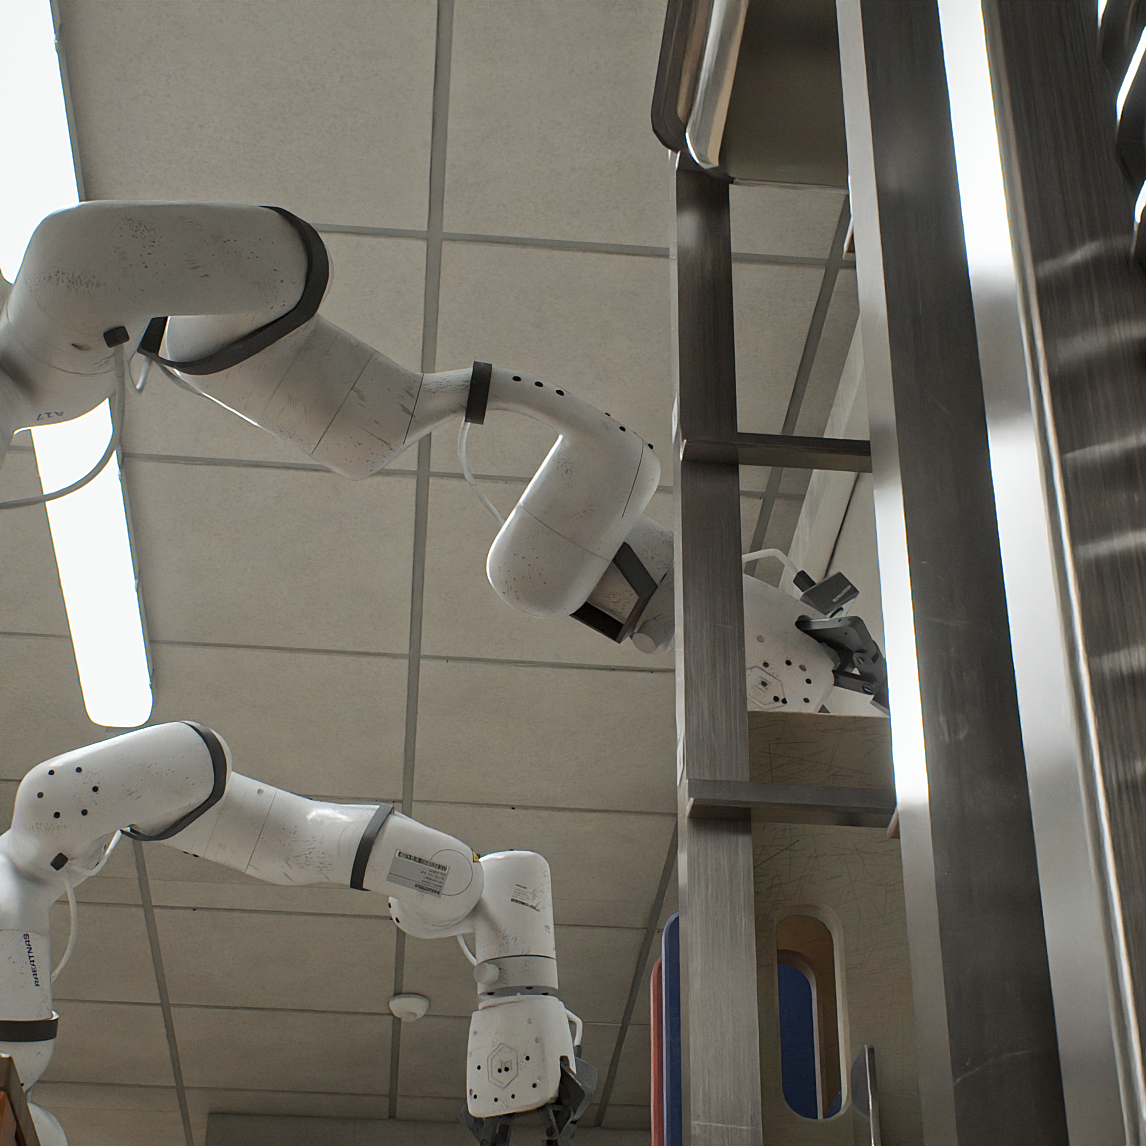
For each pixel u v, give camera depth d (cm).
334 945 537.3
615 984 555.9
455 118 305.1
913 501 48.0
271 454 370.4
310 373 142.2
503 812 478.2
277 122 306.0
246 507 383.3
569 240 325.7
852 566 345.8
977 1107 40.4
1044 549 34.7
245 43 293.9
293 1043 590.7
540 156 311.1
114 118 305.6
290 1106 630.9
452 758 458.1
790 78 93.0
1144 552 34.3
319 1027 581.2
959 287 51.6
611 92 300.8
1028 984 41.9
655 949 537.8
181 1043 591.4
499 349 346.8
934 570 47.0
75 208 132.0
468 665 427.0
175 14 289.7
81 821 190.8
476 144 309.2
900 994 96.2
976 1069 40.8
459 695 436.5
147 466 373.4
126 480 376.9
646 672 429.0
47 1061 188.7
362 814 202.2
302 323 138.8
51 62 287.5
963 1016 41.4
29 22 279.2
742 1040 78.8
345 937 533.3
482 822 482.2
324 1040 588.7
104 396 139.5
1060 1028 32.4
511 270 331.2
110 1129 648.1
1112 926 30.7
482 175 314.4
